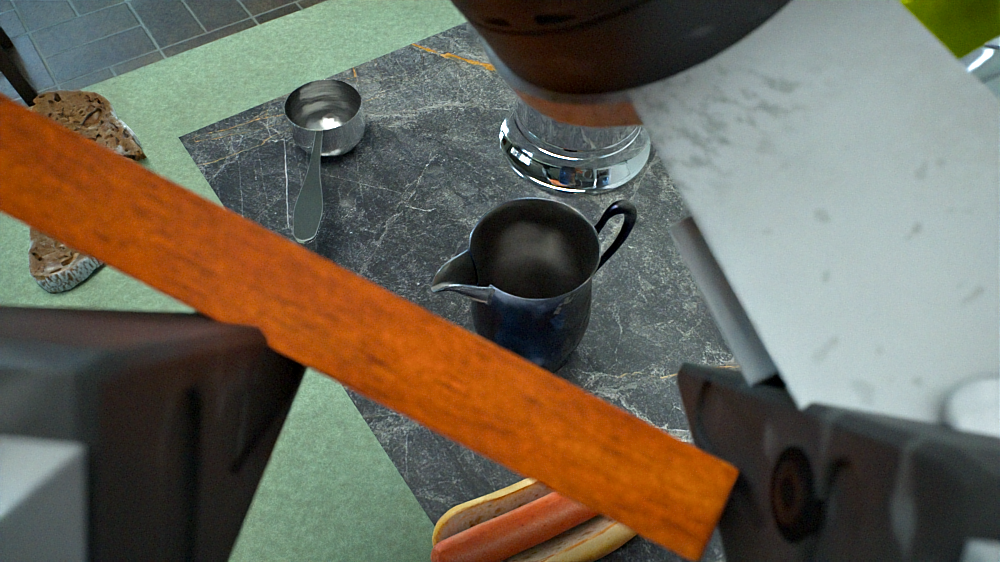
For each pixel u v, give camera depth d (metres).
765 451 0.071
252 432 0.075
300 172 0.531
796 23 0.082
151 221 0.074
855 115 0.074
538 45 0.088
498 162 0.542
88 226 0.073
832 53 0.078
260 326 0.073
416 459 0.407
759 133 0.079
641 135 0.535
